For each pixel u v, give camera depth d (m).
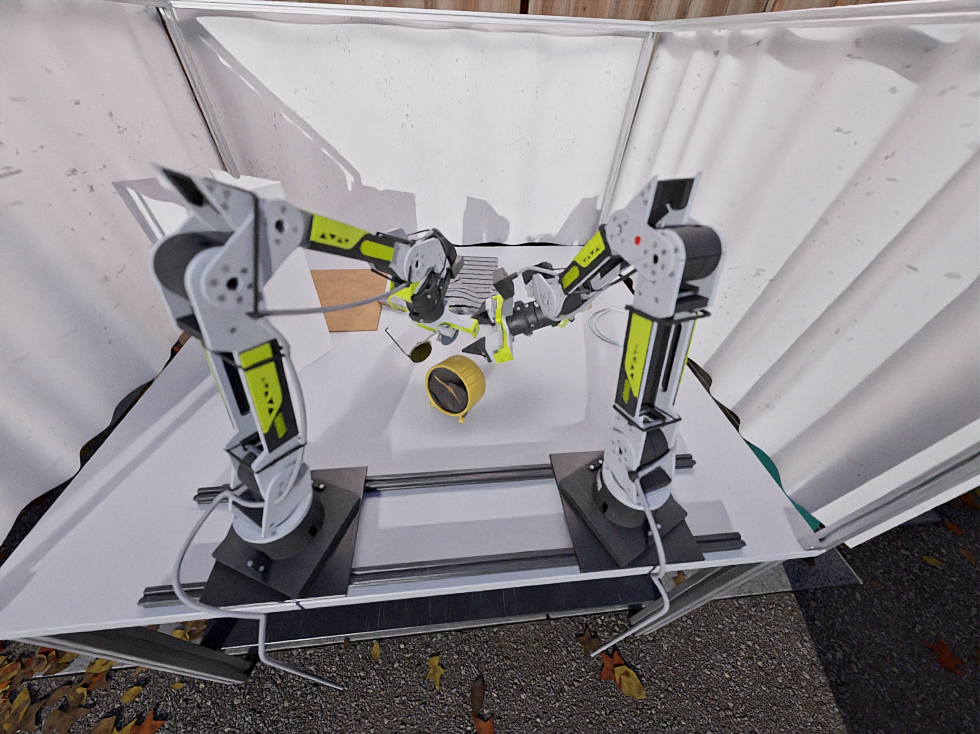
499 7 1.080
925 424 0.429
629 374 0.425
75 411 0.608
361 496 0.550
